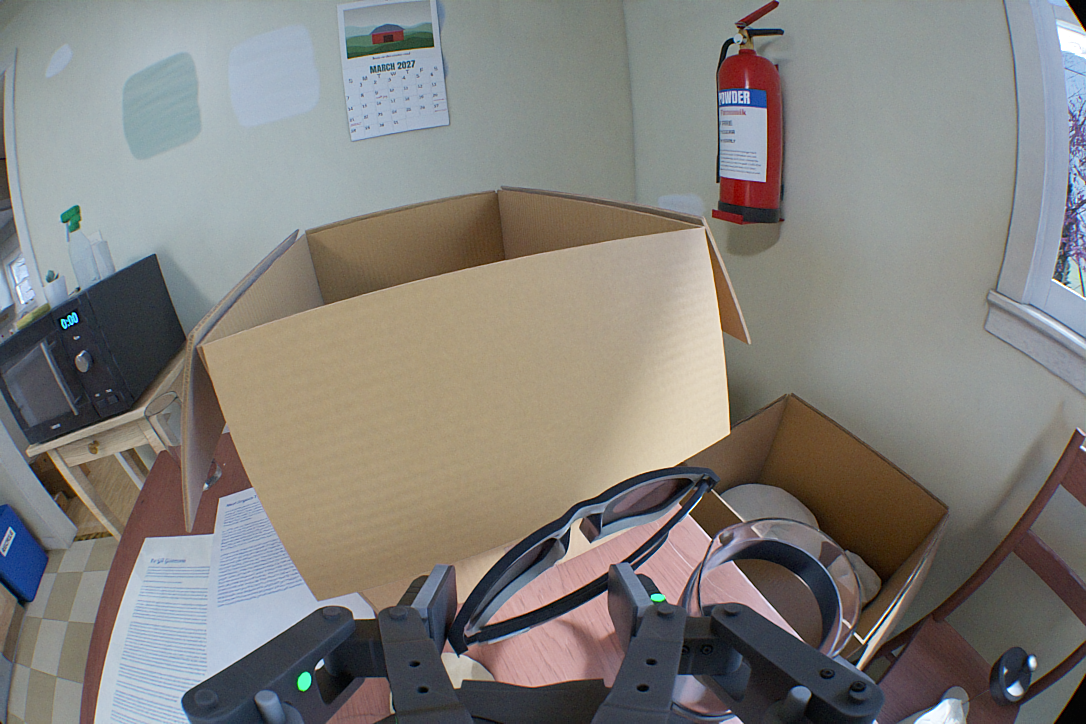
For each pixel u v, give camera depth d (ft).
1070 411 0.547
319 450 0.527
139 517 1.186
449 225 1.814
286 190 2.841
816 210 2.188
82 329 1.374
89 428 1.614
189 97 2.014
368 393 0.548
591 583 0.434
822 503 2.199
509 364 0.622
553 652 0.854
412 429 0.577
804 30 1.582
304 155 2.771
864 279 1.973
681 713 0.546
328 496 0.536
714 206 3.160
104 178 1.872
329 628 0.242
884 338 1.913
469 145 3.312
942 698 0.563
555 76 3.254
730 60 1.880
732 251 3.133
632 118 3.747
